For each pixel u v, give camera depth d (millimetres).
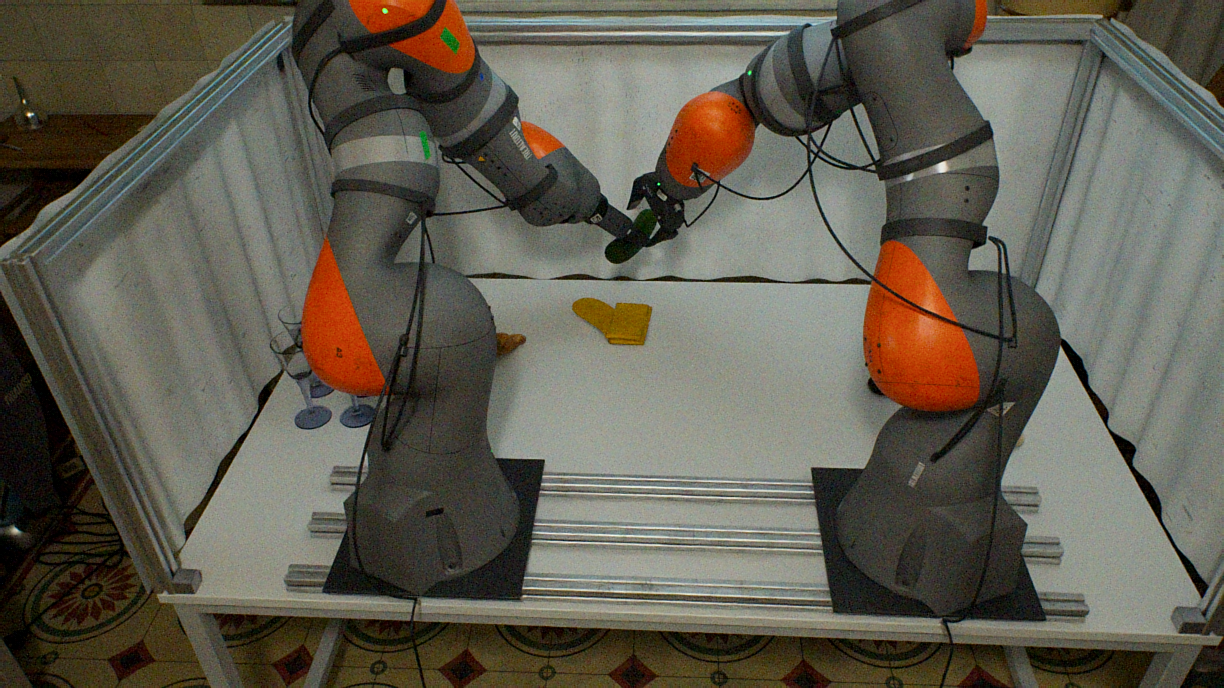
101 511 2632
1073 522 1449
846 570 1335
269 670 2197
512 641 2248
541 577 1344
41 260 1067
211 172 1540
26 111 2545
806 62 1256
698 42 1748
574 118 1862
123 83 2607
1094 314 1735
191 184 1494
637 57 1769
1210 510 1334
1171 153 1461
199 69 2572
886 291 1133
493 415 1688
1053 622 1300
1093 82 1703
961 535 1202
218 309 1572
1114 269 1648
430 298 1151
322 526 1436
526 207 1481
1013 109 1780
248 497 1532
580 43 1768
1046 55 1725
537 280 2061
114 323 1287
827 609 1314
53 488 2444
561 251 2037
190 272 1475
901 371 1112
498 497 1368
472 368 1198
